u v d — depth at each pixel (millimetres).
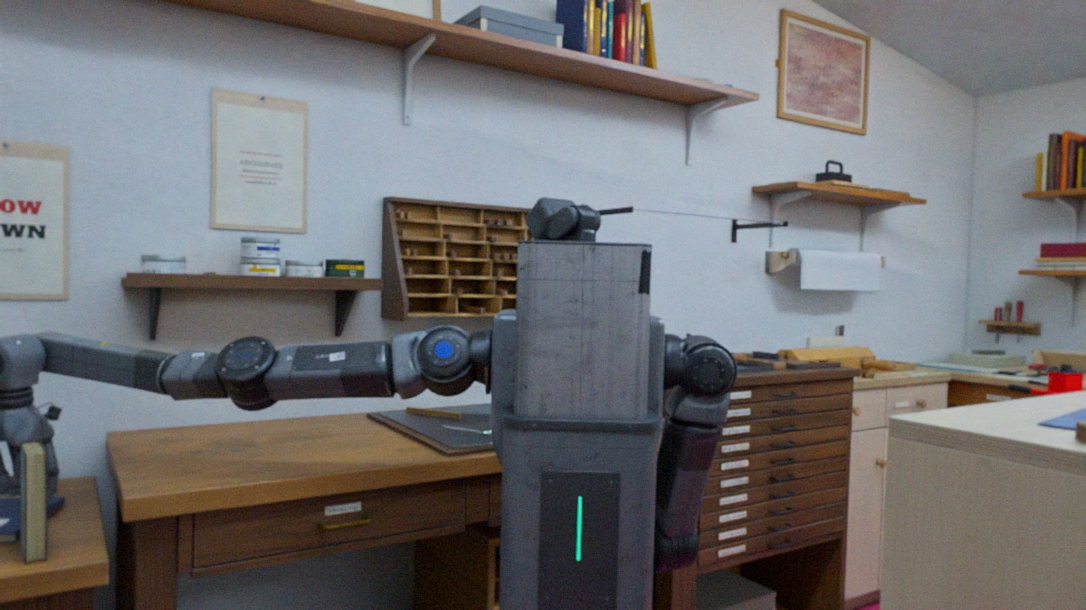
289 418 1961
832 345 2904
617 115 2533
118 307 1767
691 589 2090
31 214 1663
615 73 2301
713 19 2751
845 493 2447
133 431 1755
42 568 1194
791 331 3061
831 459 2393
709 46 2746
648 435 1132
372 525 1497
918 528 678
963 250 3731
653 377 1259
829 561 2494
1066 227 3389
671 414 1354
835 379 2397
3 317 1649
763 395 2207
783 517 2280
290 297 1979
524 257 1138
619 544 1132
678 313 2723
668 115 2655
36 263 1672
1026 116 3531
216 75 1858
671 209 2682
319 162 2004
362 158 2067
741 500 2175
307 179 1989
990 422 683
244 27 1888
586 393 1139
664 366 1317
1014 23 2967
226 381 1305
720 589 2502
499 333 1254
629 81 2388
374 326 2107
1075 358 3181
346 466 1486
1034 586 597
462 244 2229
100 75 1726
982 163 3700
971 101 3709
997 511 621
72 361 1383
